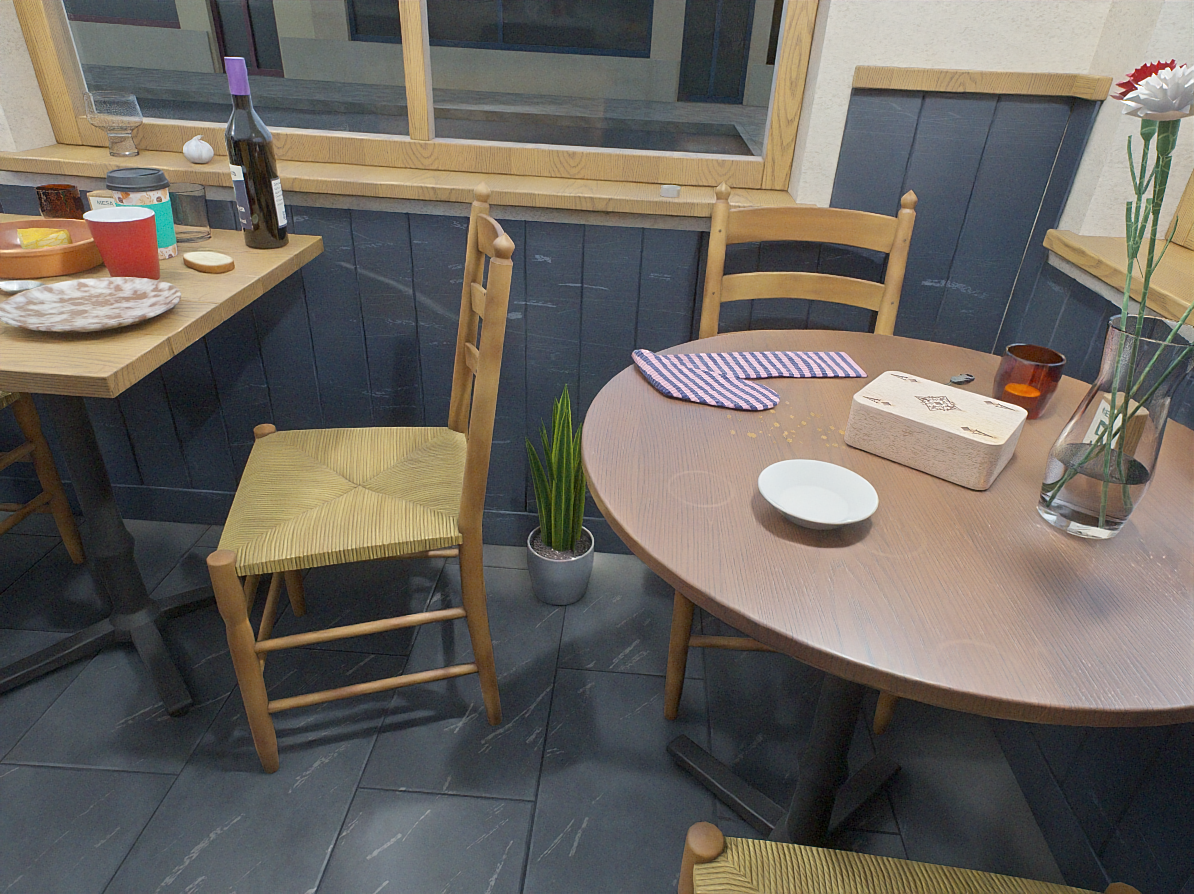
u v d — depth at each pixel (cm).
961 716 148.6
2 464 153.1
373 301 160.0
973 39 131.9
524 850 121.0
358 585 173.4
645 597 174.1
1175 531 72.3
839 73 135.4
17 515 158.1
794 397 94.1
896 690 55.2
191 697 139.8
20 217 147.9
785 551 66.7
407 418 173.1
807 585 62.8
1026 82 132.2
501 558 184.1
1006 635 58.8
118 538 143.4
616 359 163.0
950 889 72.4
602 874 118.2
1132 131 123.8
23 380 91.5
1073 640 58.7
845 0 130.1
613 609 170.1
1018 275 148.8
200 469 183.3
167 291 111.5
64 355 95.0
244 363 168.9
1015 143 138.2
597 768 134.4
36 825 121.9
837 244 148.5
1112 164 126.3
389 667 152.6
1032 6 129.2
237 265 129.4
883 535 69.4
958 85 133.0
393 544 116.1
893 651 56.7
